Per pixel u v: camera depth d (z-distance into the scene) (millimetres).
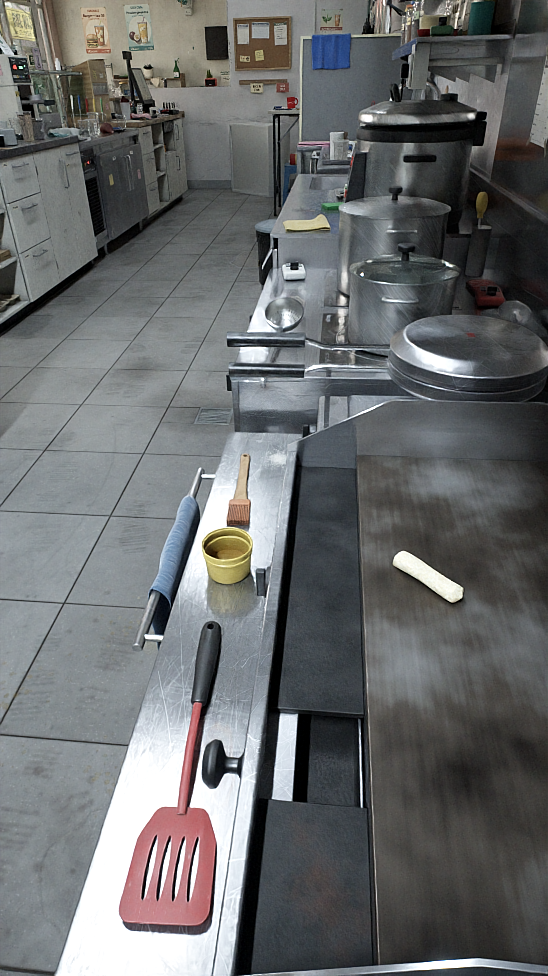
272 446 1132
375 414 686
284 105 7417
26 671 1443
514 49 1710
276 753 429
